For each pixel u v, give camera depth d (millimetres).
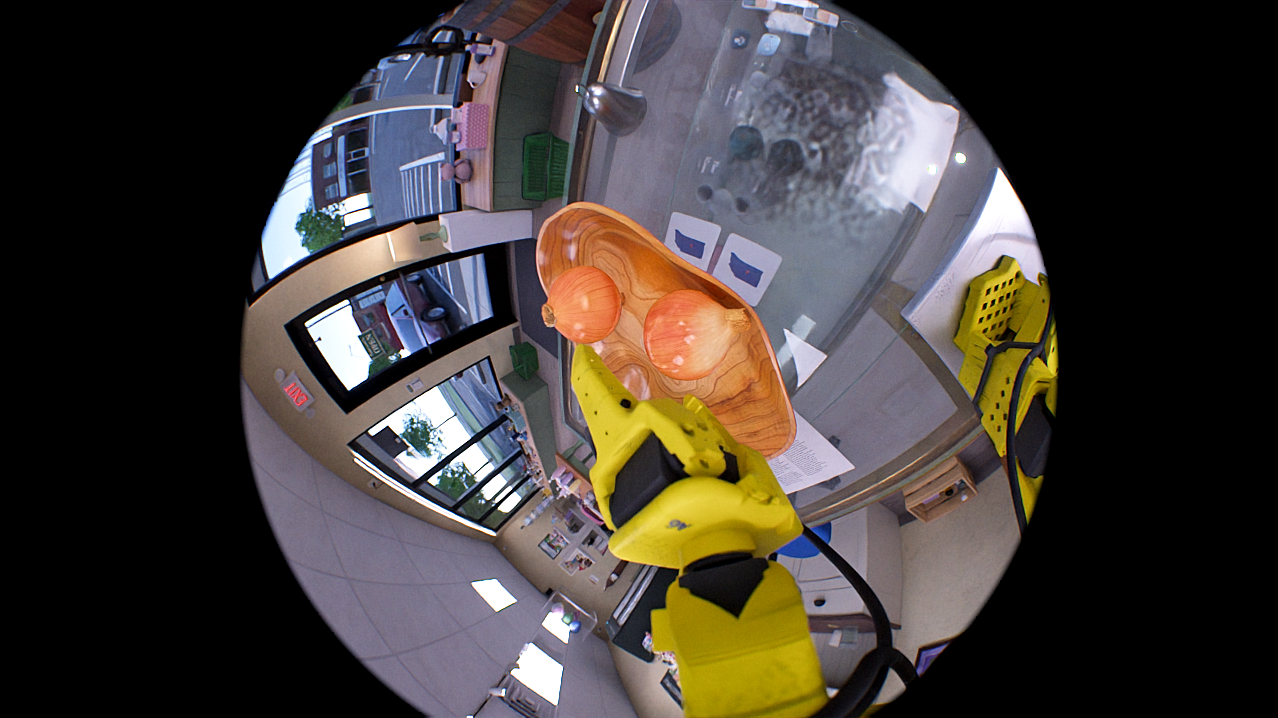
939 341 103
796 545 862
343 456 1054
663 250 171
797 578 1162
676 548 58
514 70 592
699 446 56
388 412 1454
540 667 1318
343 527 705
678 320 157
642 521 51
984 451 503
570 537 2494
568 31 304
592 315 194
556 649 1963
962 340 84
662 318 164
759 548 63
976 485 507
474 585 2072
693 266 165
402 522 1700
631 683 1801
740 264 357
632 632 2343
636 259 228
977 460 544
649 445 69
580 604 4307
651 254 215
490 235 1337
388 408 1444
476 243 1281
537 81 738
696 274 167
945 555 476
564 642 2400
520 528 5300
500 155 949
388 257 988
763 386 206
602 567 5176
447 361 1890
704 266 393
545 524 5610
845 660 517
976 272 64
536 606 3171
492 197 1082
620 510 63
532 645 1699
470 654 832
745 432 240
